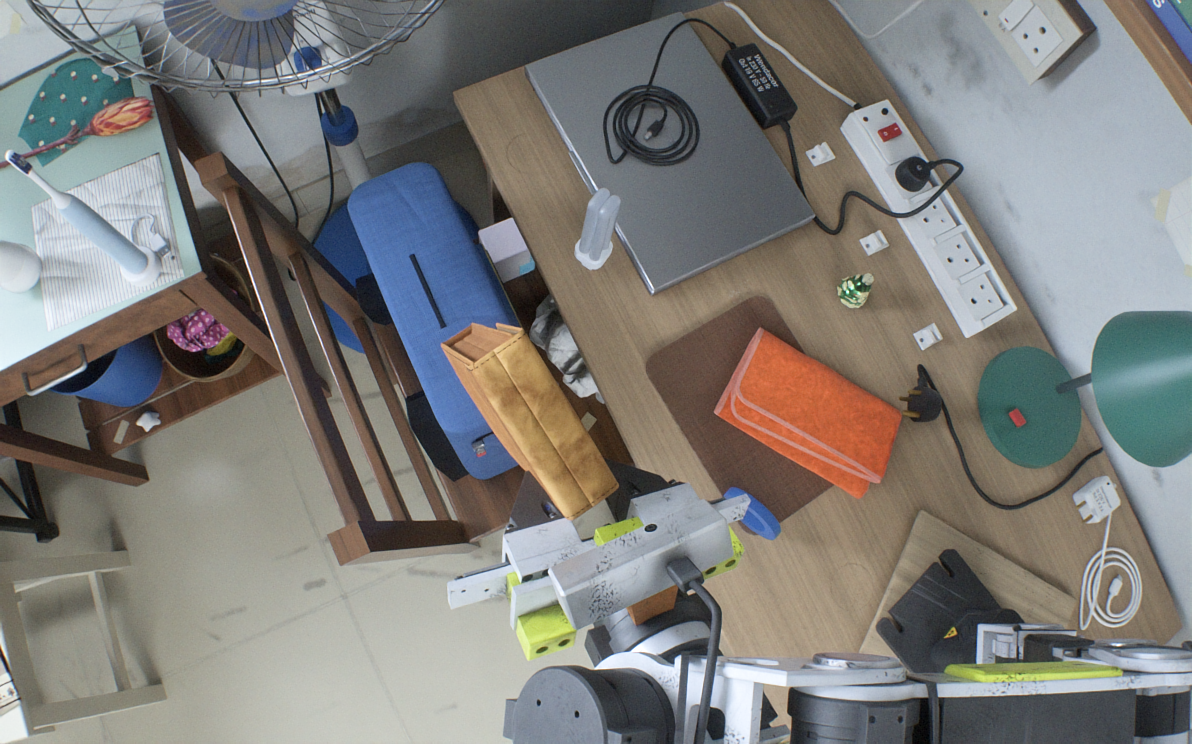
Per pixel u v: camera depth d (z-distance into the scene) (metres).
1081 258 0.768
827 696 0.298
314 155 1.428
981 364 0.830
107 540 1.380
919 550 0.756
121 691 1.173
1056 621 0.746
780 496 0.764
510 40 1.388
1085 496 0.772
